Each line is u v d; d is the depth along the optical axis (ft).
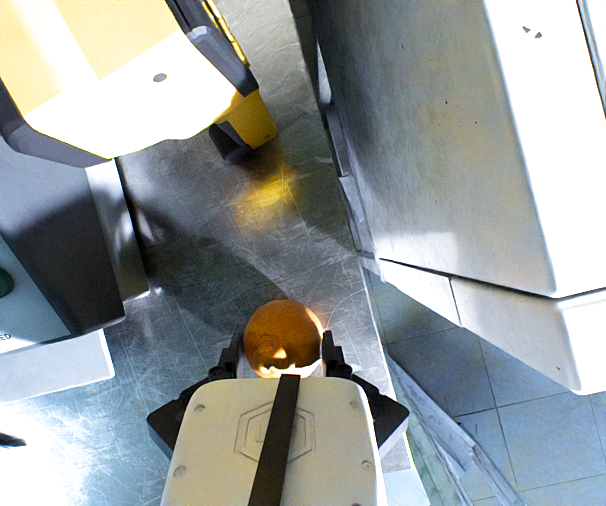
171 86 0.522
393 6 0.679
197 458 0.506
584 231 0.412
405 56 0.687
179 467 0.499
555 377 0.471
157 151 1.080
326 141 1.045
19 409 1.143
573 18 0.405
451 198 0.646
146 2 0.454
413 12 0.596
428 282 0.992
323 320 1.064
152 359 1.106
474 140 0.505
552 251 0.416
